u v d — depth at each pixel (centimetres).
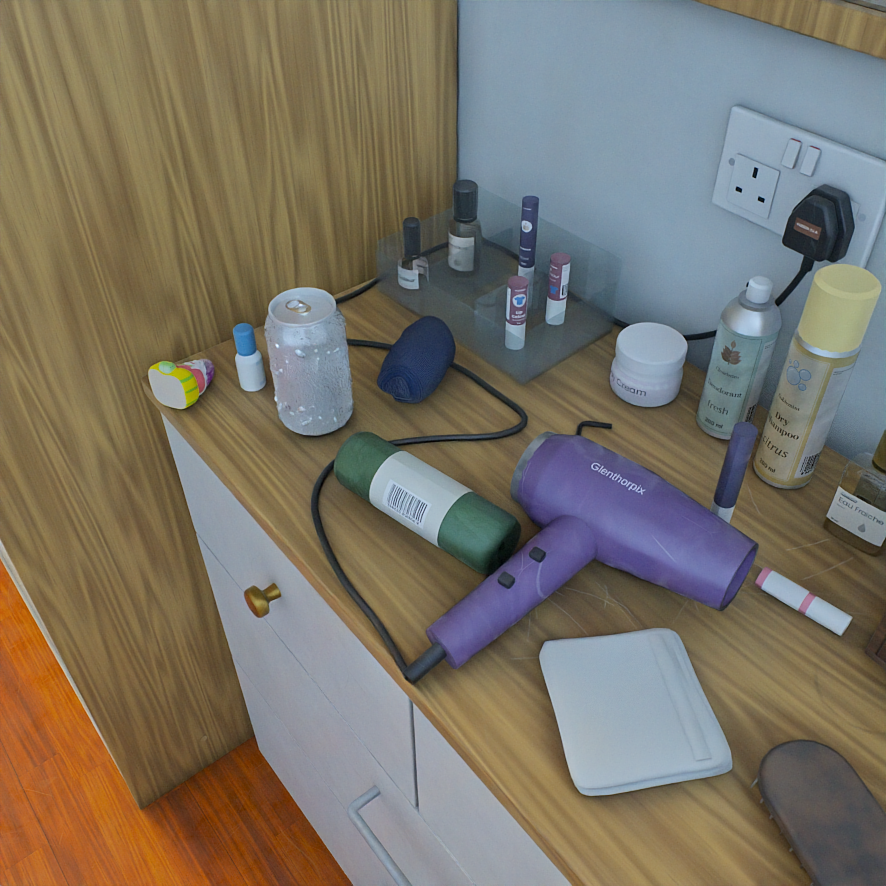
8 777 138.6
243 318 97.4
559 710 57.8
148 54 76.0
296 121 88.5
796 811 51.6
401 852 88.7
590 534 64.2
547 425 80.5
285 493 74.5
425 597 66.5
